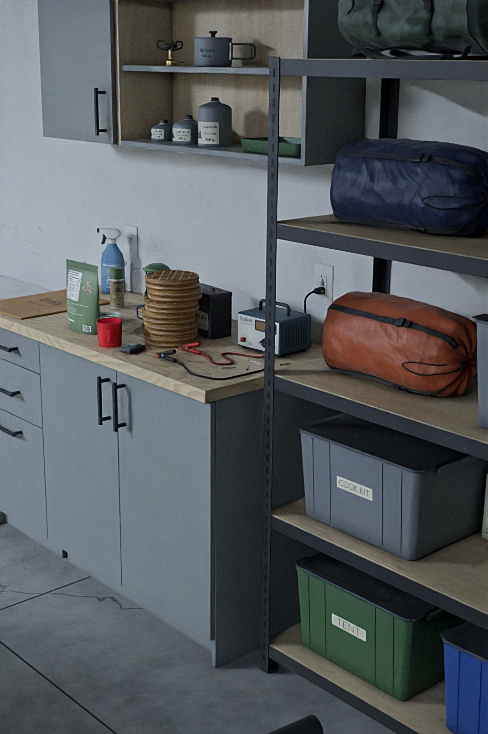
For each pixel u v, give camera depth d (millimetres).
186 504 3171
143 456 3297
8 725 2960
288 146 3108
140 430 3283
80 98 3780
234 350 3383
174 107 3793
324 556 3170
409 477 2720
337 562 3133
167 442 3187
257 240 3621
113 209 4222
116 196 4191
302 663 3097
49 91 3921
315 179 3366
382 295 2928
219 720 2993
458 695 2733
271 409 2988
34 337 3624
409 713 2866
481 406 2529
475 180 2567
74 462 3618
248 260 3674
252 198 3602
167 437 3182
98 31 3628
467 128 2904
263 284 3639
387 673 2927
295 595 3430
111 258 4111
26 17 4442
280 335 3271
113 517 3493
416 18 2497
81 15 3685
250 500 3191
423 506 2754
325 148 3083
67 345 3473
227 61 3383
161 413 3183
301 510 3110
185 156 3828
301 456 3303
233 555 3193
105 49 3617
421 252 2491
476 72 2290
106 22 3585
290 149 3105
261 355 3329
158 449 3229
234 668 3249
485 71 2273
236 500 3150
